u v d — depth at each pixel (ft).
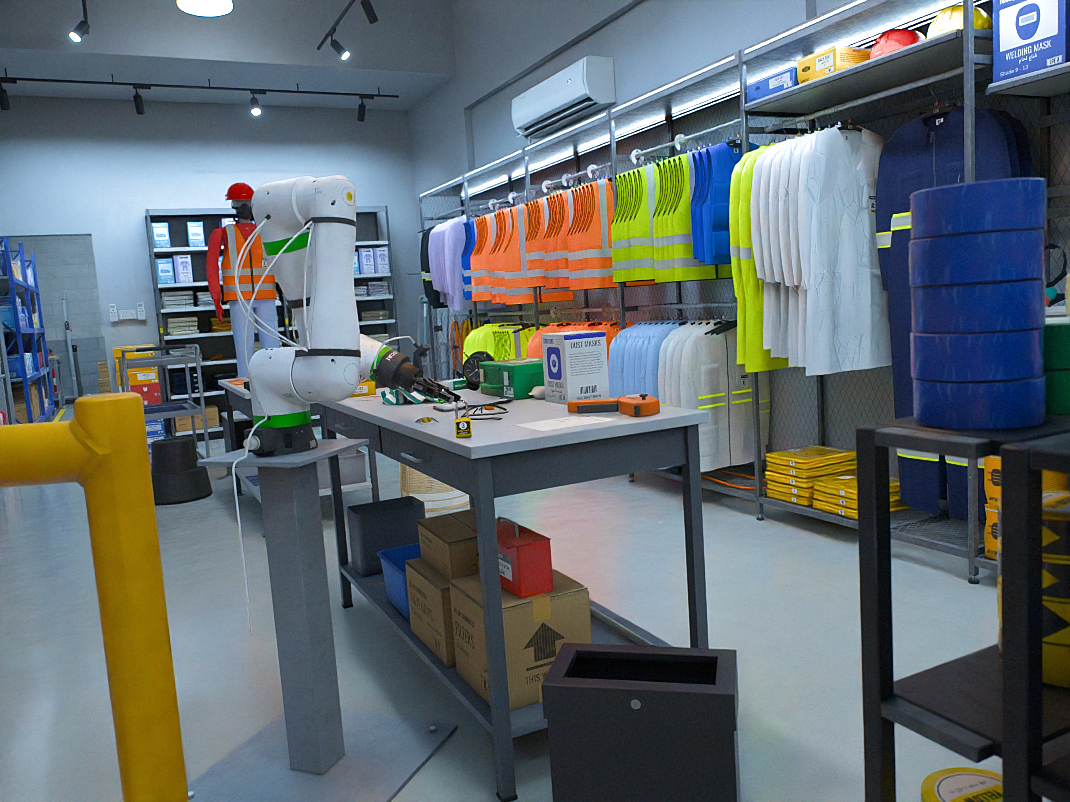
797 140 11.740
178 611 11.192
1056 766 2.518
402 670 8.879
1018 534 2.439
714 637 9.167
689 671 5.301
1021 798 2.525
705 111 16.011
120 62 23.055
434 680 8.588
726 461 14.806
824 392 14.090
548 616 6.729
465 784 6.685
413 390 7.451
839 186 11.594
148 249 27.452
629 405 6.934
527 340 21.288
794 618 9.534
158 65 23.552
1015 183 2.584
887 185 11.419
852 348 11.963
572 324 18.850
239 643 9.934
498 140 24.865
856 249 11.779
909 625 9.127
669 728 4.810
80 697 8.766
